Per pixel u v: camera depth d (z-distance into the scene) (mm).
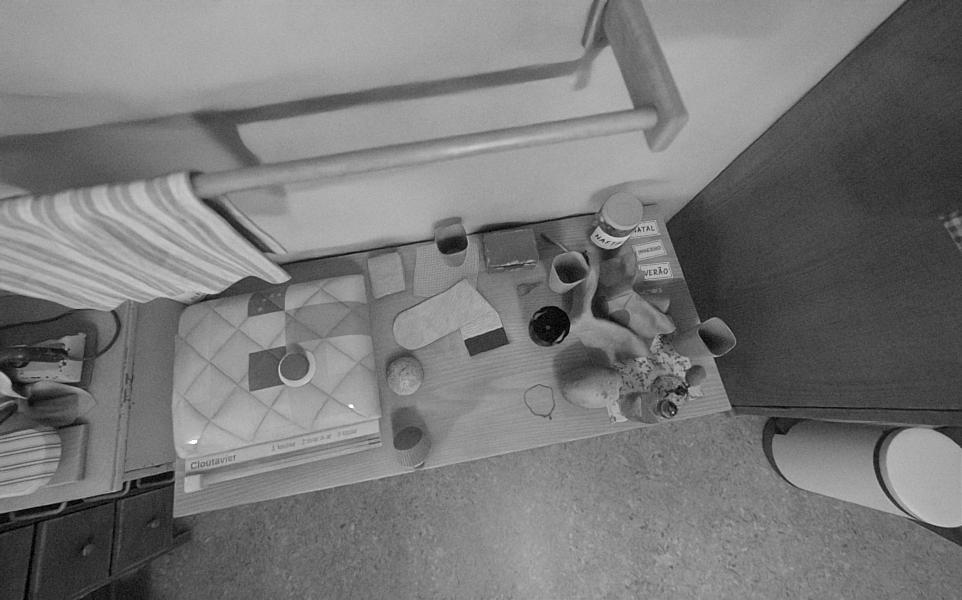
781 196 650
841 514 1381
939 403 478
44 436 575
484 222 811
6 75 346
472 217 779
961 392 455
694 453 1443
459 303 784
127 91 382
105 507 1061
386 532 1368
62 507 705
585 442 1455
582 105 519
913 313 490
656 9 399
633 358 756
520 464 1433
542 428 720
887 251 507
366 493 1405
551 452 1445
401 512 1387
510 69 440
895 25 458
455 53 407
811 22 452
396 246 848
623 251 827
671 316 783
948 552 1345
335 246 794
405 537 1363
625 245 831
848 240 554
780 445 1396
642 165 701
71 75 357
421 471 1427
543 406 732
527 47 416
